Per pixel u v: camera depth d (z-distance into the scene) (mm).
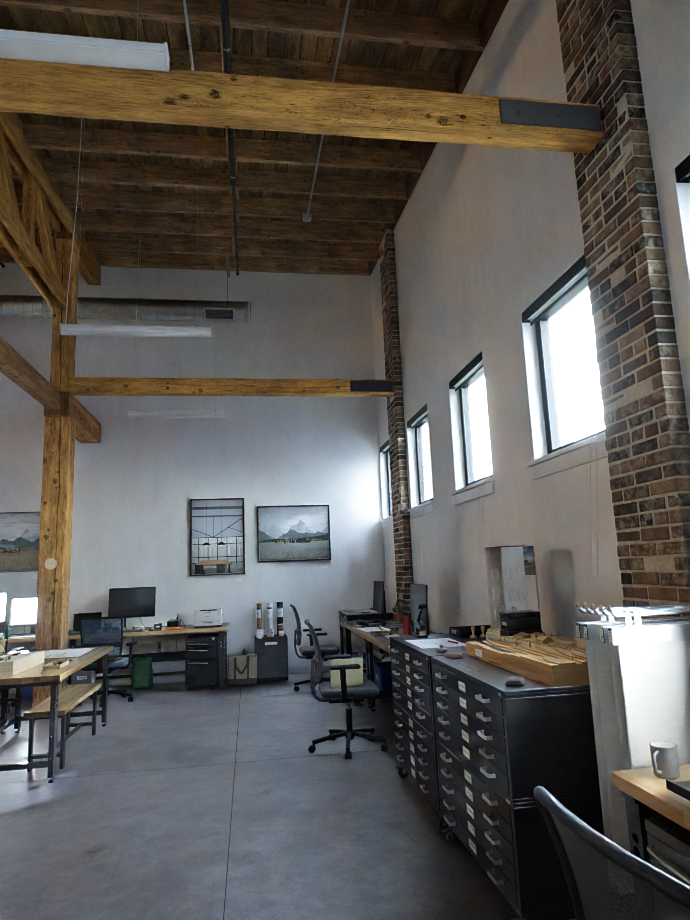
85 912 2752
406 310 7795
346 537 9231
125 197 7675
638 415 3031
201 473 9070
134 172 7098
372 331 9872
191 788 4283
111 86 2912
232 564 8868
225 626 8119
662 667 2186
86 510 8735
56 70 2884
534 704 2512
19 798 4222
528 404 4438
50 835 3593
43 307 8403
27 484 8676
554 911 2383
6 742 5697
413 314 7470
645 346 2969
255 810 3845
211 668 7864
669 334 2899
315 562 9096
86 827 3687
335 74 5389
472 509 5575
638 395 3033
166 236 8958
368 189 7517
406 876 2957
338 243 9358
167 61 2473
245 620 8803
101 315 8571
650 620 2376
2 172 5814
